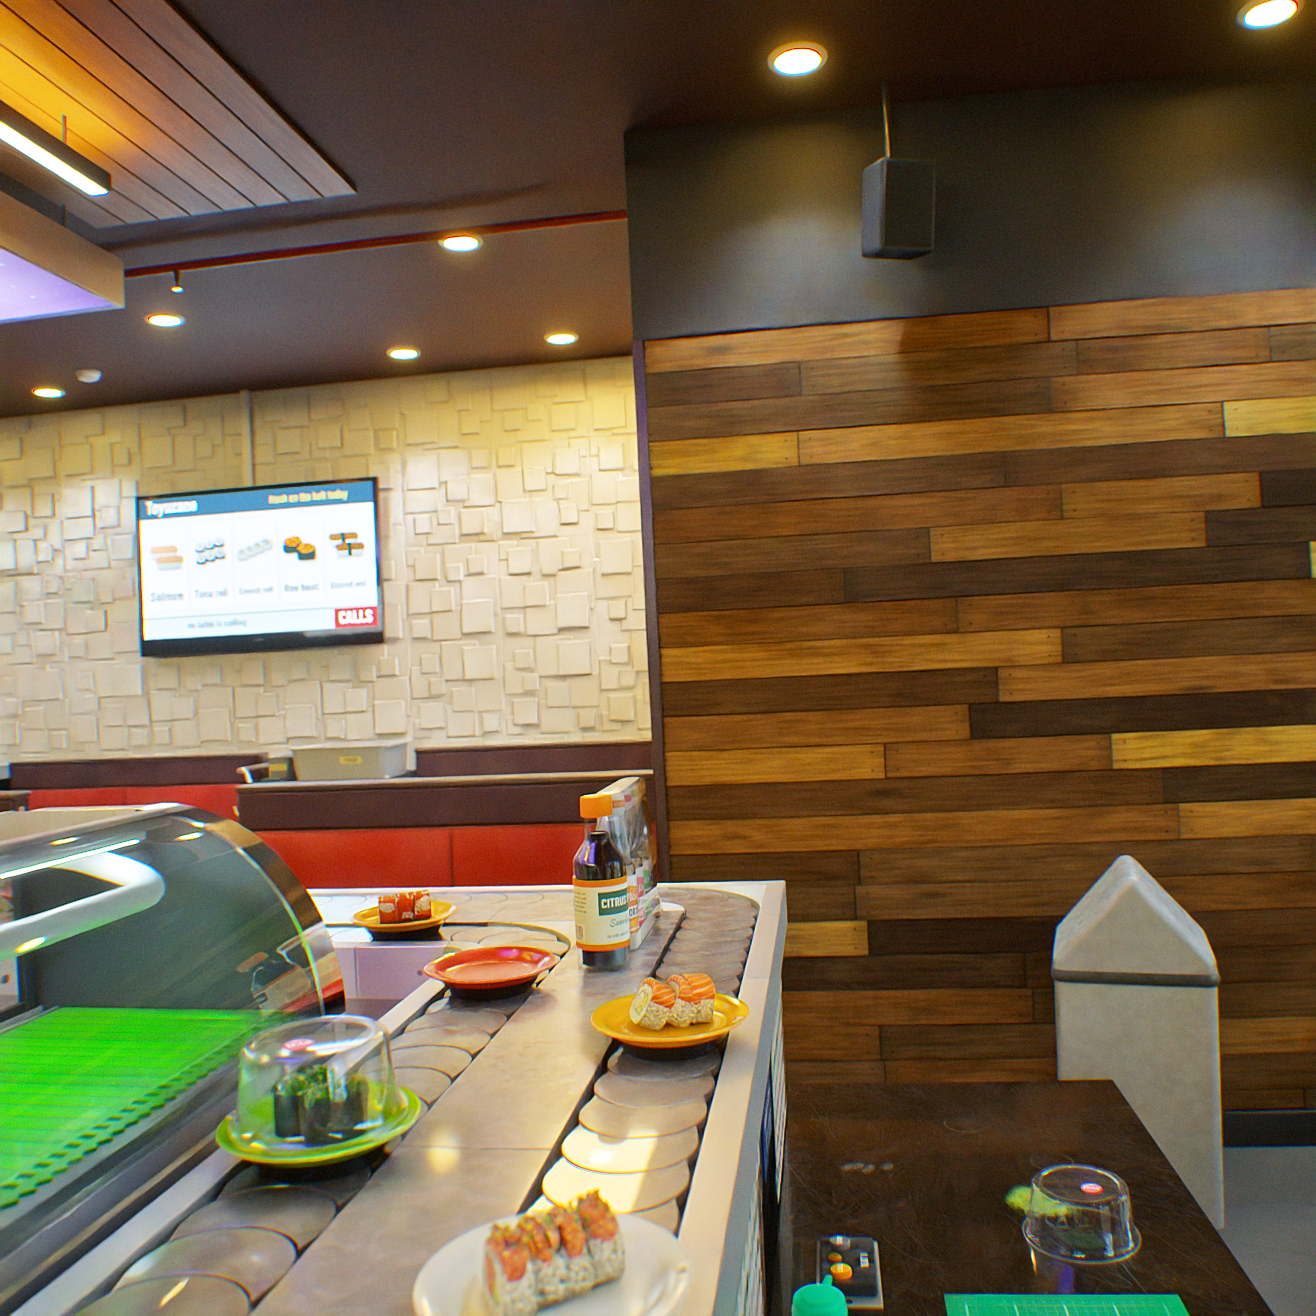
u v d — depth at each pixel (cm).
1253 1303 109.4
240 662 591.5
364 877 370.3
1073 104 308.8
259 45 269.2
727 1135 82.3
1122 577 306.3
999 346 311.4
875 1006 314.7
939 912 312.7
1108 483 307.5
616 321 507.0
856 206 317.2
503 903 173.8
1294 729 299.5
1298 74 300.2
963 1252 123.7
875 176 293.8
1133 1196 133.8
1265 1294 228.9
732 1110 87.0
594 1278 58.8
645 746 535.1
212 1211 74.0
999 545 311.0
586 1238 58.7
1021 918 309.6
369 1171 79.6
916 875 313.7
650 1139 83.2
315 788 376.6
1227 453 303.0
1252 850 301.0
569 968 132.0
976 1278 118.1
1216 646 303.0
